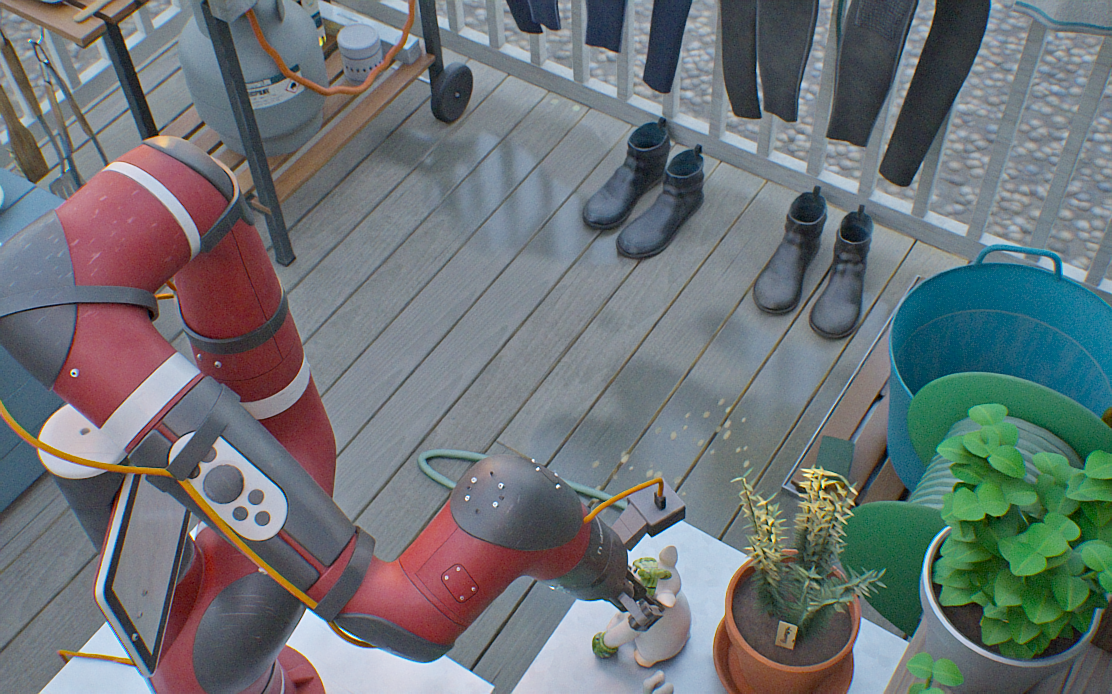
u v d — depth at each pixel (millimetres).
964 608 1082
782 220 3057
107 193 1100
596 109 3326
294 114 2887
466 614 1114
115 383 1061
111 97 3414
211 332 1274
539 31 3004
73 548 2572
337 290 2969
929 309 2522
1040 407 1835
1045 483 1022
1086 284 2721
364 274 2997
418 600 1101
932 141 2566
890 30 2336
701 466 2636
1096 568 919
